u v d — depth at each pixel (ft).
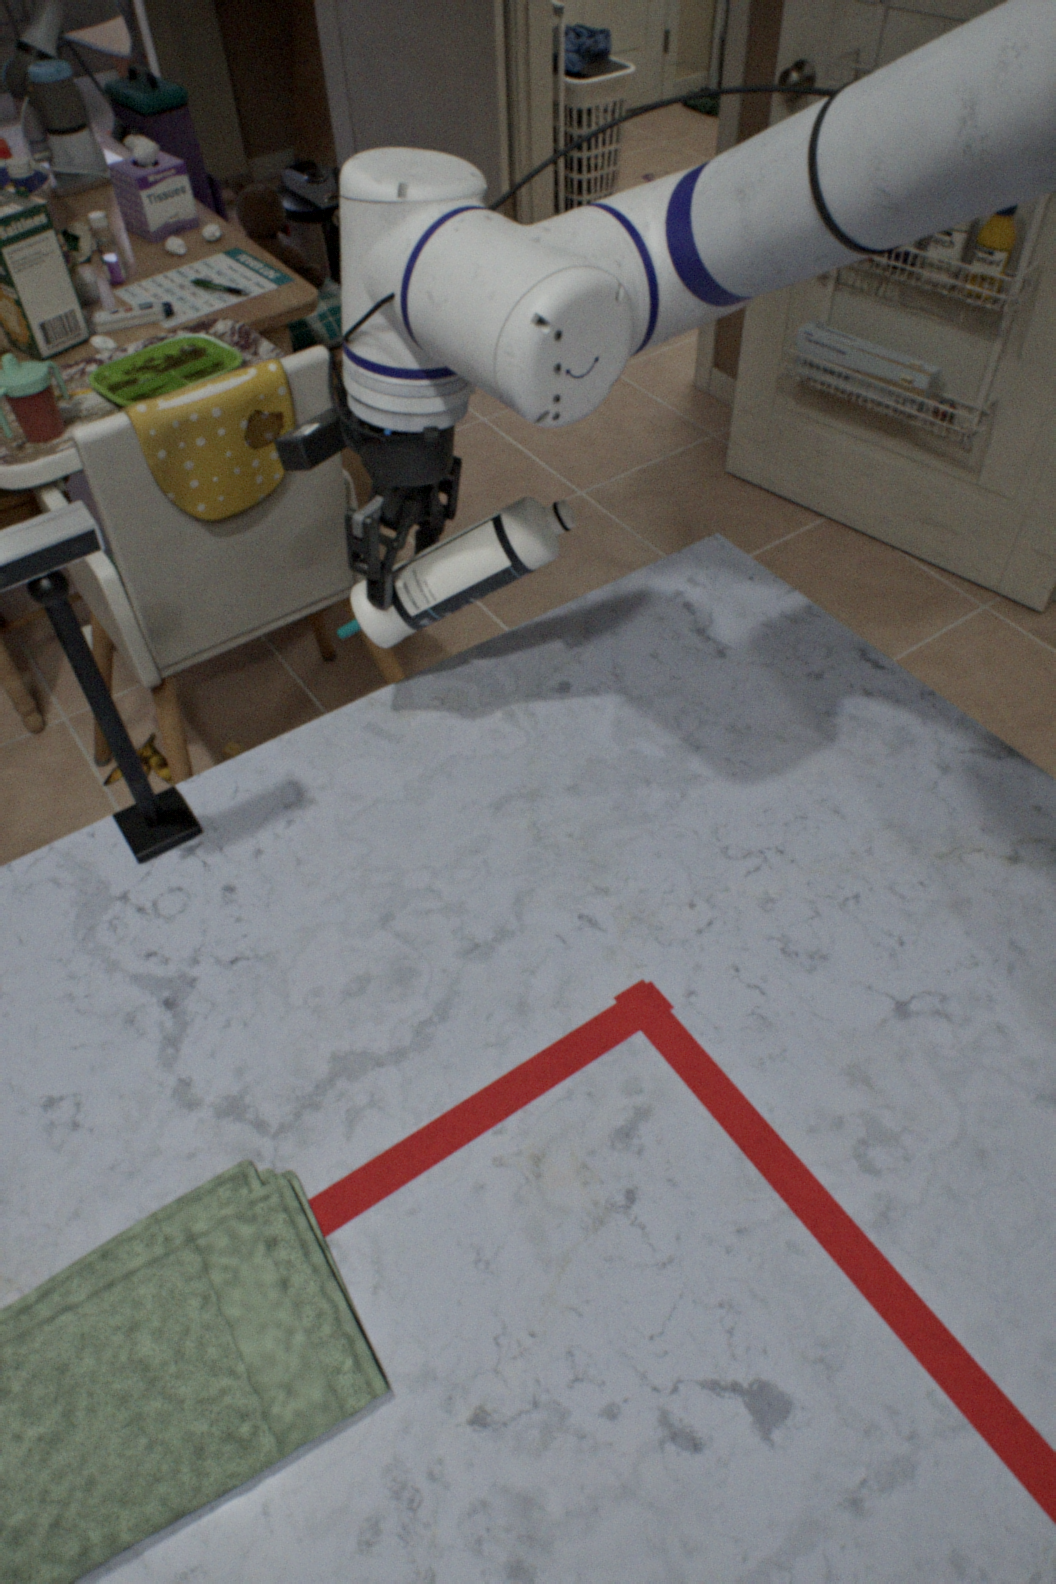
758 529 8.908
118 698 7.778
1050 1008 2.637
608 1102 2.511
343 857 3.012
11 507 6.967
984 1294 2.208
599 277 2.080
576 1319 2.200
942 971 2.715
